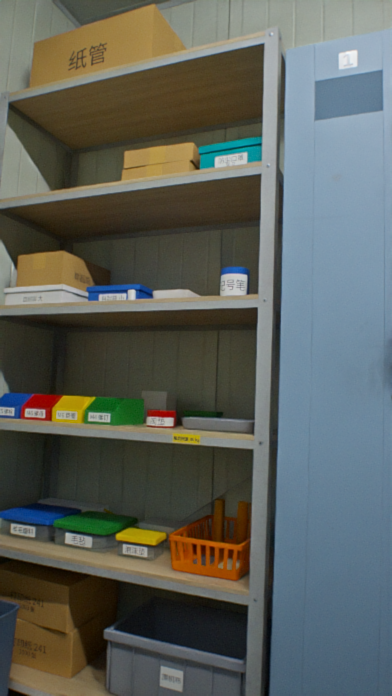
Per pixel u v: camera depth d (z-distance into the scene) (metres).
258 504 1.232
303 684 1.101
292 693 1.108
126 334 1.903
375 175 1.159
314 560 1.122
